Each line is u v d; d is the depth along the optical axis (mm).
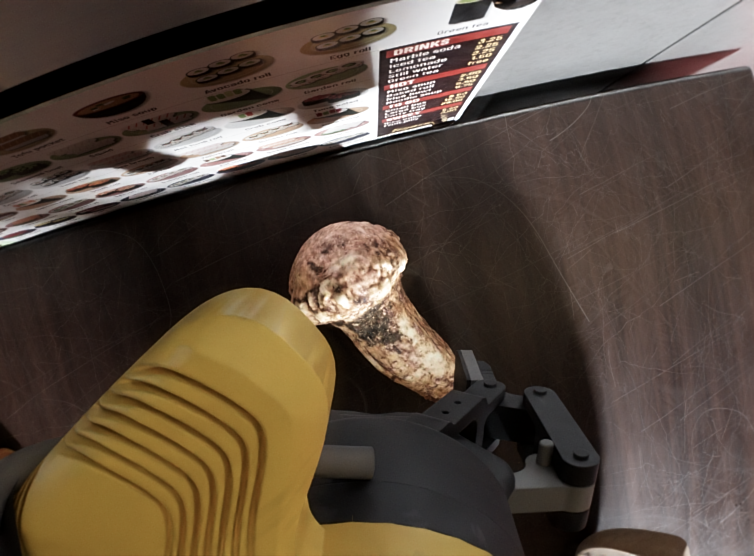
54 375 389
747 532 387
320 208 382
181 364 76
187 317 87
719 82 375
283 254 384
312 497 110
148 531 81
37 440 391
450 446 137
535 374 384
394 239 340
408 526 100
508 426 217
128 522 81
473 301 383
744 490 386
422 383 353
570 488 166
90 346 388
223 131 247
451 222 381
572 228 380
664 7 249
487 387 220
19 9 101
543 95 432
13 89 166
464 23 181
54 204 293
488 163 380
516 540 119
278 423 77
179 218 384
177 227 384
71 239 385
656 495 386
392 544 95
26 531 82
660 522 387
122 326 387
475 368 242
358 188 381
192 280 385
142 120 197
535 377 384
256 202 383
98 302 387
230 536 81
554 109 378
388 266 321
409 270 383
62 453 84
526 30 252
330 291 315
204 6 129
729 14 277
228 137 261
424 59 214
